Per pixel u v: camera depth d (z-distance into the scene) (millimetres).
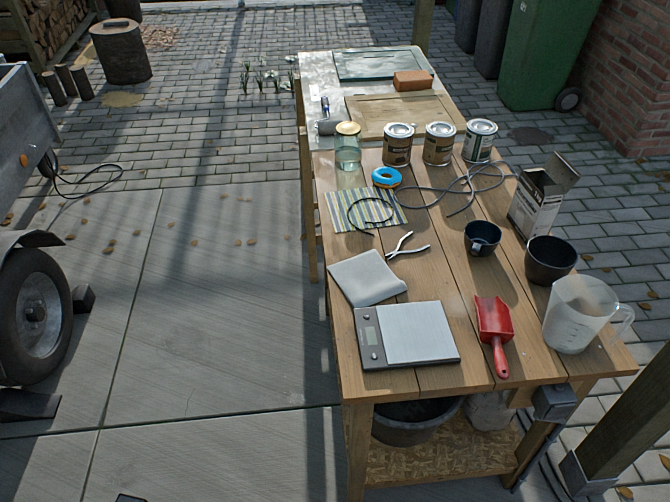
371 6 5431
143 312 2194
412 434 1419
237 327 2129
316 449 1727
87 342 2075
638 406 1250
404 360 1010
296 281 2331
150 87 3906
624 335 2087
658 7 2758
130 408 1848
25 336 1785
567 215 2689
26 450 1731
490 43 3787
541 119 3503
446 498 1604
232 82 3982
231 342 2070
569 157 3126
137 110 3635
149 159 3134
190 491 1625
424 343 1042
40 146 2278
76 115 3576
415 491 1621
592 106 3425
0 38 3715
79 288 2172
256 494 1616
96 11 5048
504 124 3448
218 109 3634
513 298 1162
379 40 4656
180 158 3140
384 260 1260
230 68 4187
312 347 2049
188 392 1897
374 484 1480
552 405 1044
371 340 1055
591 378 1023
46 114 2343
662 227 2613
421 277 1215
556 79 3388
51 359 1883
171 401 1869
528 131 3364
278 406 1851
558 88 3445
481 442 1542
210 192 2863
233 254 2471
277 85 3936
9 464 1695
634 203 2766
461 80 3990
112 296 2267
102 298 2258
